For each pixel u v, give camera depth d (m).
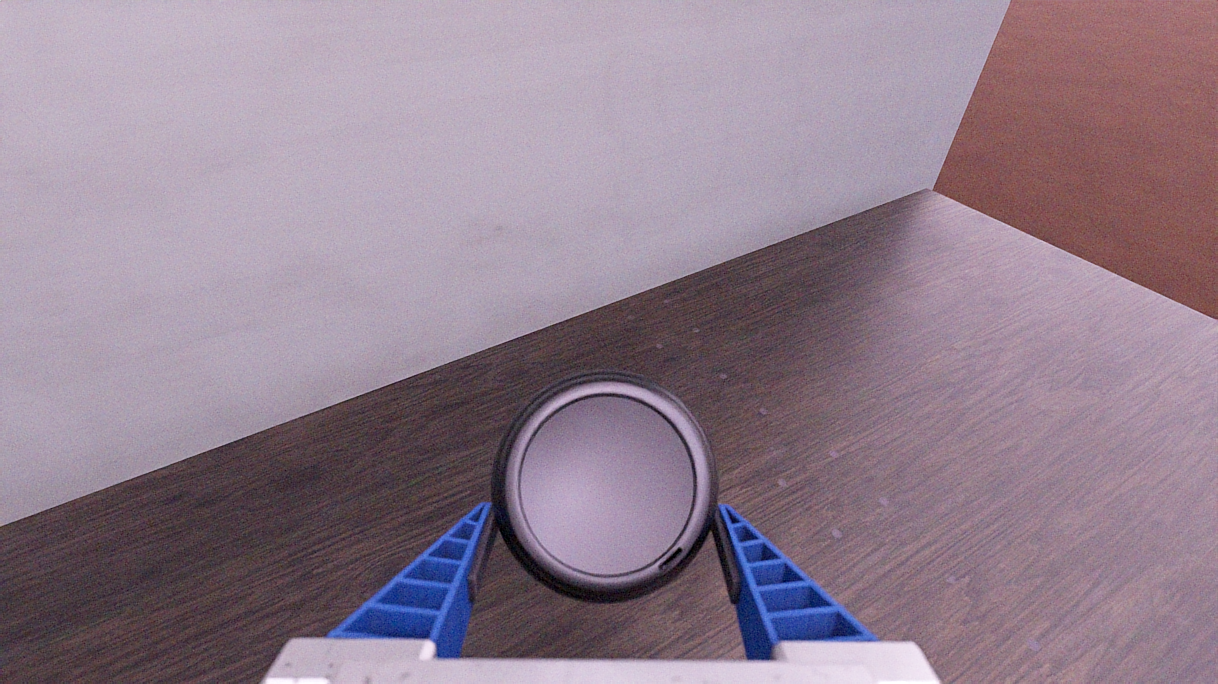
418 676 0.090
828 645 0.113
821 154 0.689
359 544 0.374
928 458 0.430
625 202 0.581
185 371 0.457
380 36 0.389
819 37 0.582
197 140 0.372
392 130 0.429
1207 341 0.534
